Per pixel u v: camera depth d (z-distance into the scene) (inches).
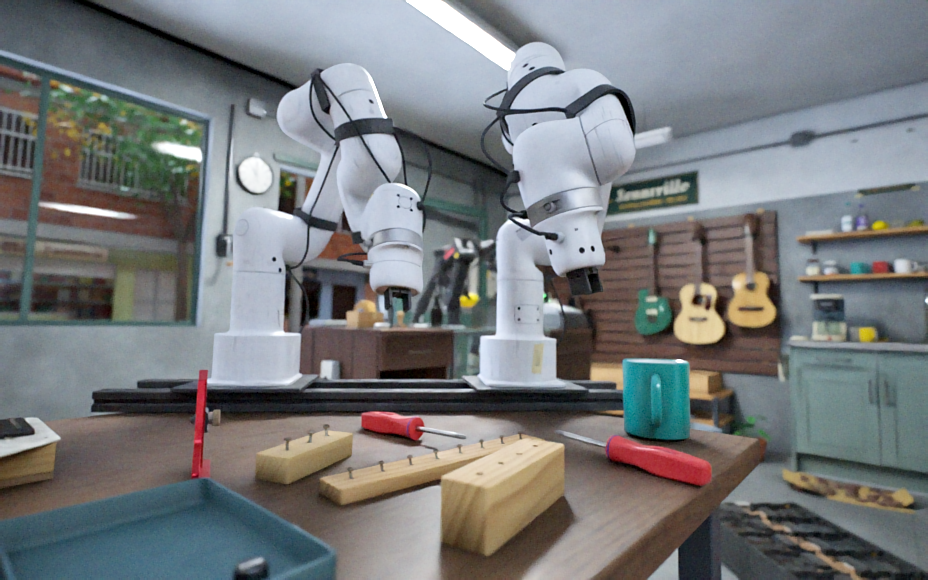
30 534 11.06
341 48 120.91
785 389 146.51
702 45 116.63
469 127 168.68
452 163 195.37
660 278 173.69
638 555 12.17
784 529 82.96
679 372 22.92
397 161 27.49
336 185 34.16
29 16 99.10
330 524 12.92
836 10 102.84
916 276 125.70
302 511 13.76
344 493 14.29
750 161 157.38
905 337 129.69
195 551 10.98
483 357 33.25
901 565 68.79
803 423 128.34
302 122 29.25
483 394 29.57
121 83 110.70
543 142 19.19
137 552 10.88
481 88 140.27
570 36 114.00
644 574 12.41
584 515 13.86
